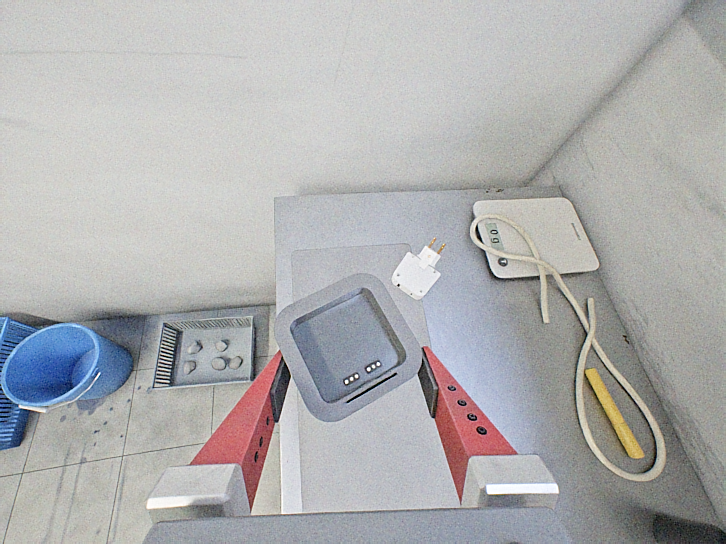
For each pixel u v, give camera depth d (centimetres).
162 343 117.3
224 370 125.1
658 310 50.3
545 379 50.6
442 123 56.9
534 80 51.3
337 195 60.8
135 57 41.0
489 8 40.9
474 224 58.5
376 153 61.8
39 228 70.4
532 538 7.4
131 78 43.3
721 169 41.9
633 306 54.0
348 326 16.7
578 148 62.4
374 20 40.3
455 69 47.7
